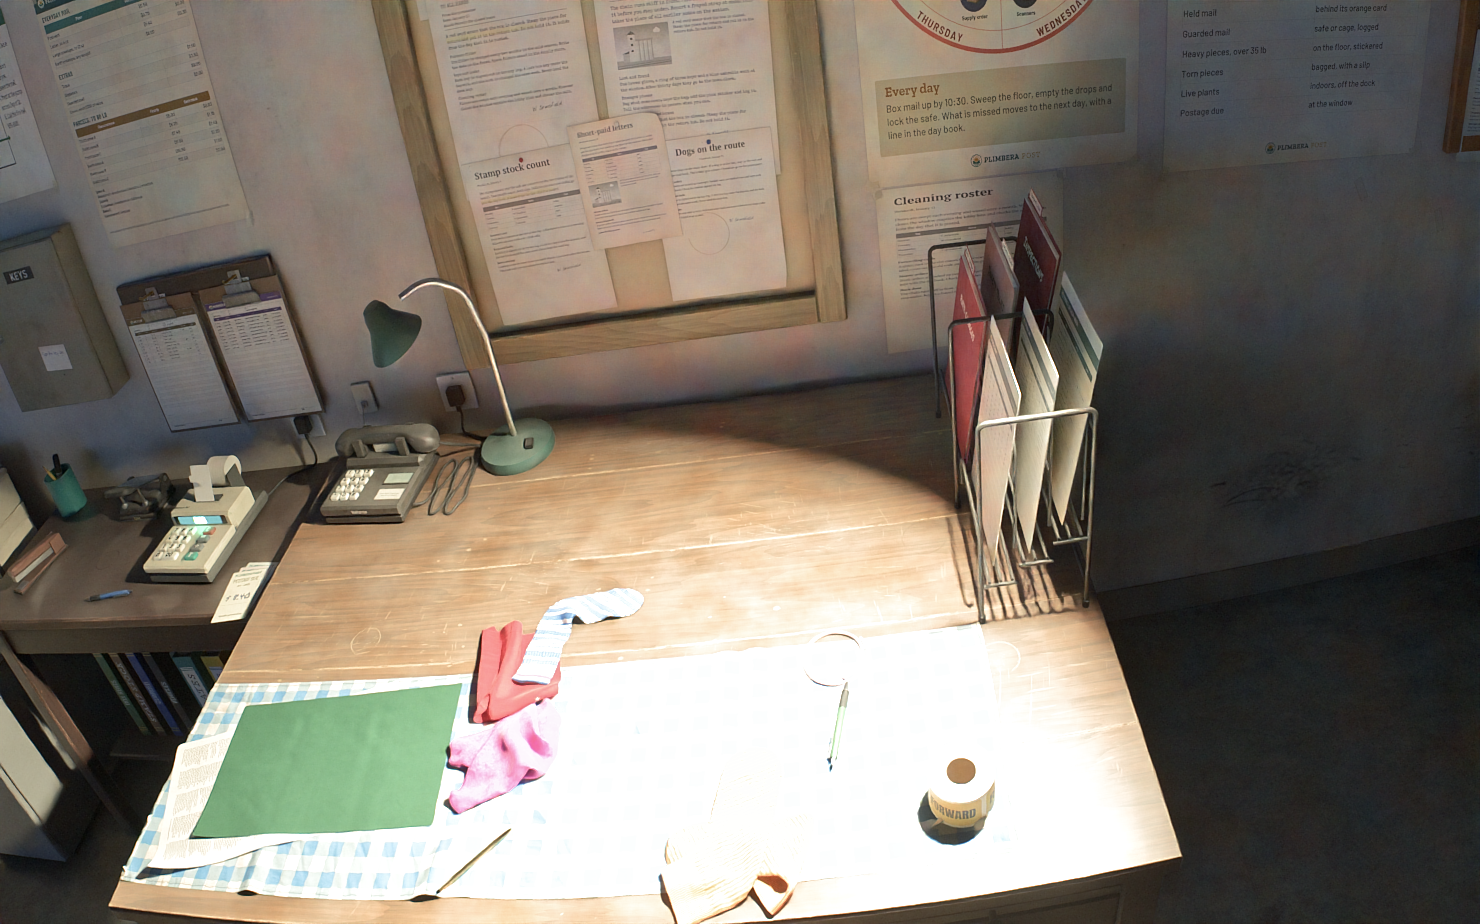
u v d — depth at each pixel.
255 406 1.962
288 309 1.864
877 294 1.991
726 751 1.292
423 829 1.196
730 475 1.821
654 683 1.407
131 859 1.122
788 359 2.044
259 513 1.899
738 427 1.950
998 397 1.440
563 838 1.184
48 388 1.818
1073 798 1.181
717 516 1.724
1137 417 2.184
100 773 1.914
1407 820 1.848
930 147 1.852
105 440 1.995
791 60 1.717
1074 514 1.432
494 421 2.058
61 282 1.706
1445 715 2.052
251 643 1.509
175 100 1.650
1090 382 1.320
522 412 2.053
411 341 1.673
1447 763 1.943
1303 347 2.135
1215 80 1.826
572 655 1.465
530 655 1.457
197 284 1.818
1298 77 1.831
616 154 1.785
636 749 1.305
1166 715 2.199
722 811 1.204
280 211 1.788
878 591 1.534
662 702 1.375
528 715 1.324
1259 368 2.151
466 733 1.338
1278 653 2.302
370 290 1.888
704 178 1.824
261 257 1.811
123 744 2.021
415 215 1.824
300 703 1.389
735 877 1.116
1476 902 1.653
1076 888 1.092
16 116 1.607
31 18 1.524
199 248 1.802
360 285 1.881
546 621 1.525
